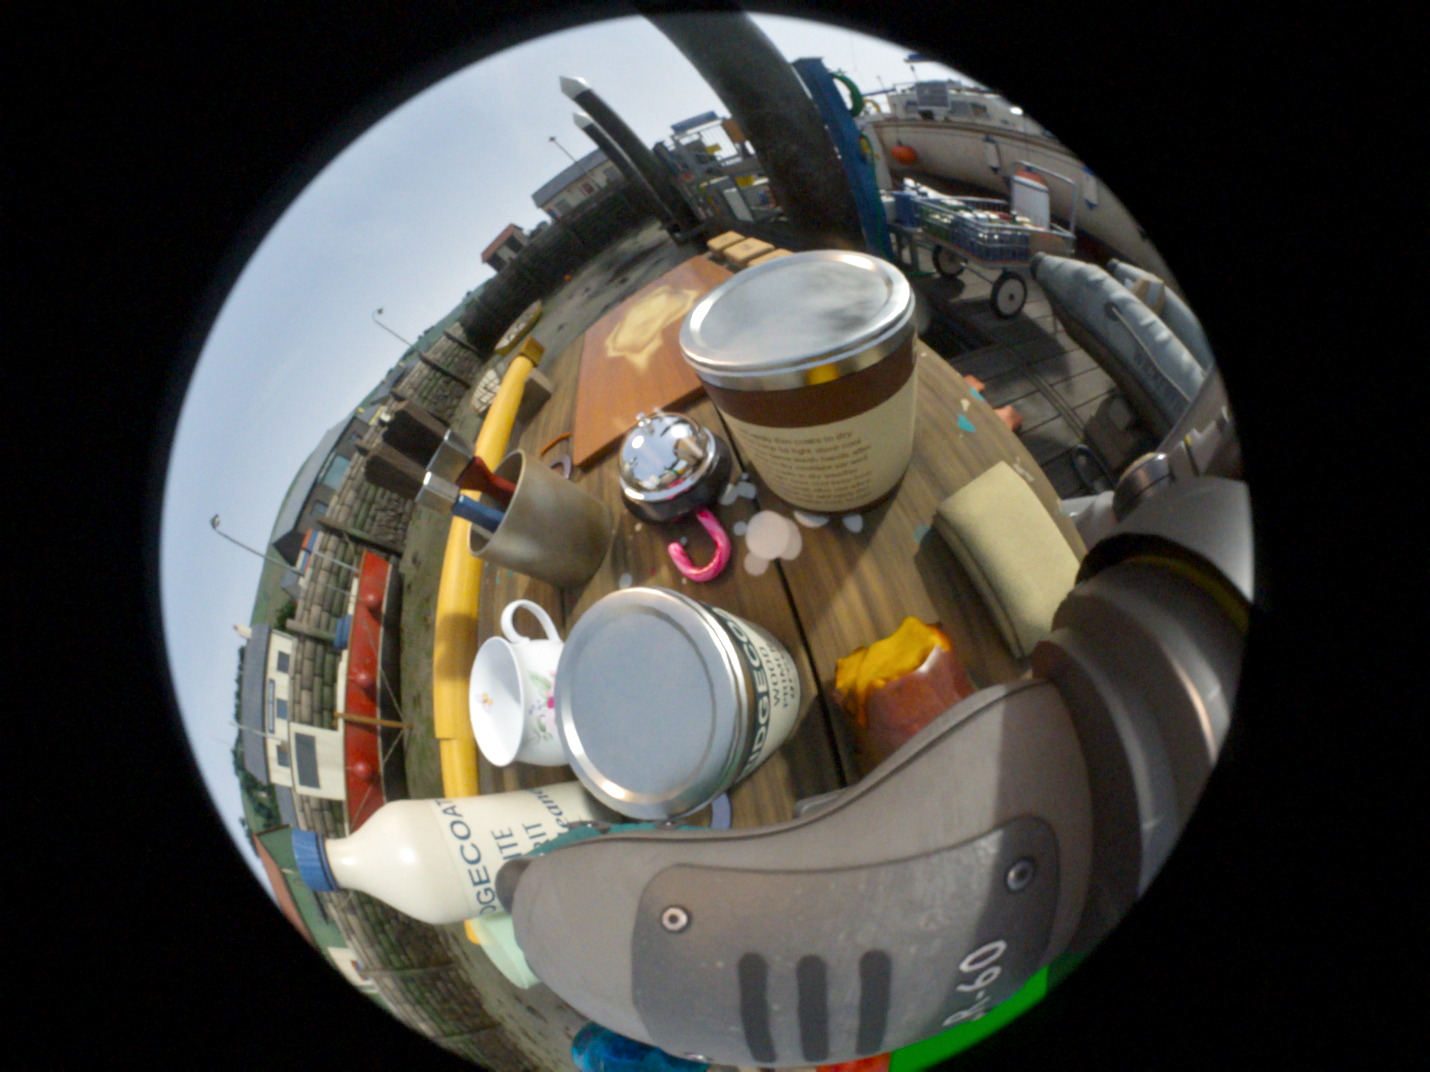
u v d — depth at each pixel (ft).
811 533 0.632
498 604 1.164
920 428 0.570
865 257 0.284
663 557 0.796
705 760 0.272
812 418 0.355
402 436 0.455
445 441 0.527
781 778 0.502
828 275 0.316
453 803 0.351
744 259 1.055
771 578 0.644
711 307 0.409
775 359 0.288
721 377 0.344
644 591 0.368
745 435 0.469
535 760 0.538
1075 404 1.825
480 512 0.633
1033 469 0.410
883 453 0.424
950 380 0.553
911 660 0.342
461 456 0.580
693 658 0.323
